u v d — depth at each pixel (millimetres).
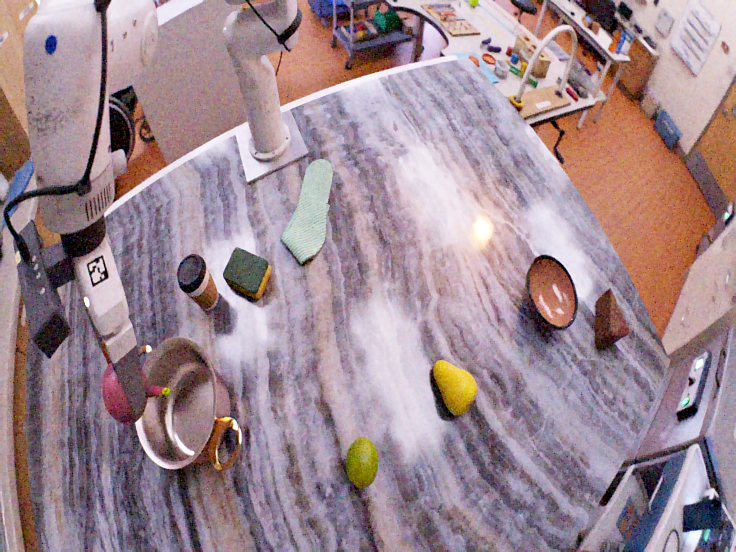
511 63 1317
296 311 598
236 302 597
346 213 699
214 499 442
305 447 497
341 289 622
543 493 470
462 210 724
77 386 476
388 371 561
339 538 438
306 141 792
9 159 676
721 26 1332
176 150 1788
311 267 639
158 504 419
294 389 537
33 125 99
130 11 148
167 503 423
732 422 509
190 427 485
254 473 470
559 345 594
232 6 1439
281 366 552
